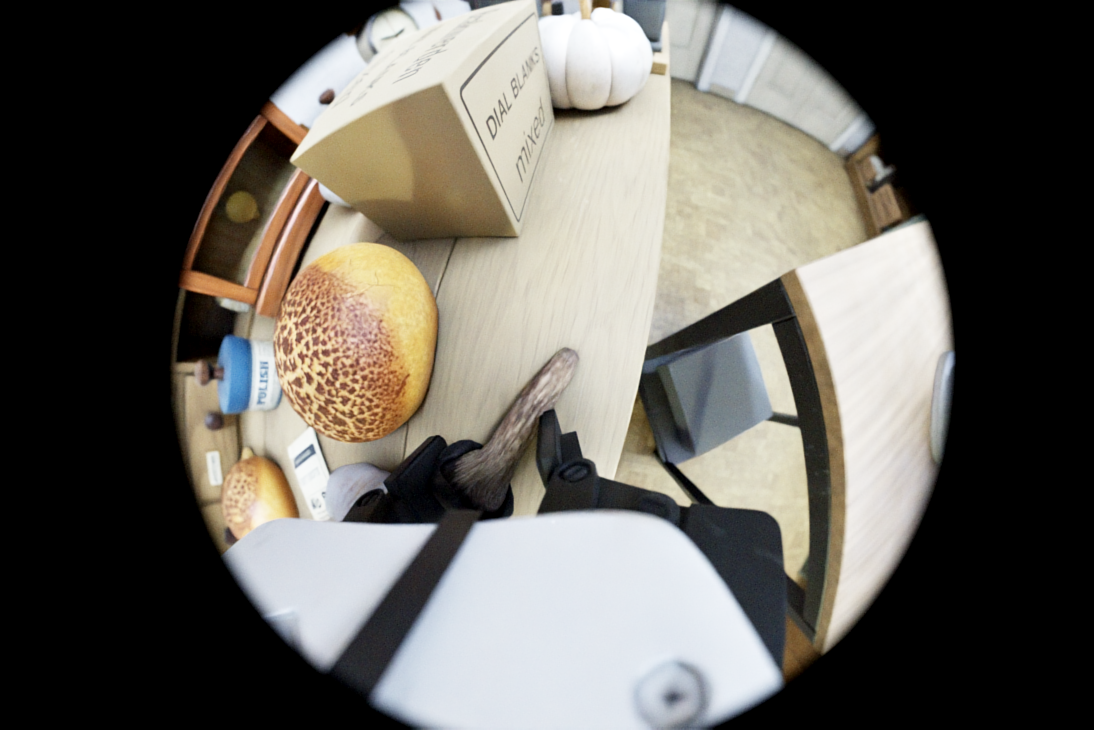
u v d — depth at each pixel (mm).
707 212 850
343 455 129
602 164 123
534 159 114
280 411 144
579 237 120
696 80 876
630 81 96
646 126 122
